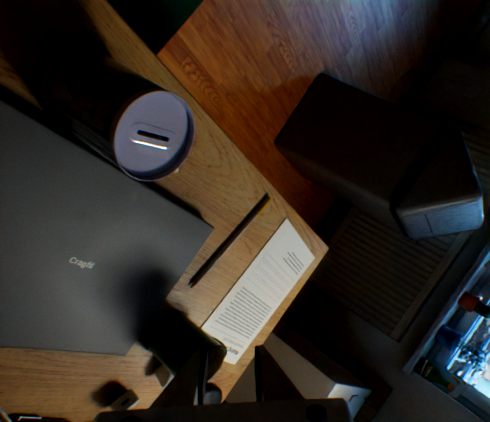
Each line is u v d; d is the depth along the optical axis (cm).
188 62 143.9
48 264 49.6
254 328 99.3
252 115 177.4
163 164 43.8
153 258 61.0
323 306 251.1
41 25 40.5
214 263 74.6
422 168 167.7
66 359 62.0
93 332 59.7
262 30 160.4
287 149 192.0
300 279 105.1
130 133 39.4
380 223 243.1
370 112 181.6
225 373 100.0
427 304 233.1
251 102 173.5
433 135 169.7
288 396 18.2
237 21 150.6
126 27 45.7
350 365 227.6
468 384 225.8
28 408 61.6
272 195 79.0
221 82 157.7
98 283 56.1
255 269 86.9
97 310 58.3
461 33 282.8
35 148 42.5
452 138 166.8
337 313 247.3
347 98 187.0
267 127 187.7
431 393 220.7
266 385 18.9
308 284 257.9
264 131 187.6
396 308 227.3
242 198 72.9
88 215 50.1
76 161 46.0
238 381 161.5
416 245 233.2
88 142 41.6
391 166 172.7
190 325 73.0
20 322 50.8
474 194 159.1
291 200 230.5
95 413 72.6
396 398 225.1
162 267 63.3
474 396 223.4
